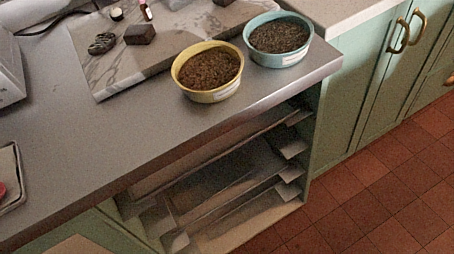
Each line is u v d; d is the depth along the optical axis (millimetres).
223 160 1046
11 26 776
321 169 1242
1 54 592
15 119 592
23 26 790
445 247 1146
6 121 592
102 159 502
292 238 1248
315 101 717
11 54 644
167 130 519
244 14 641
